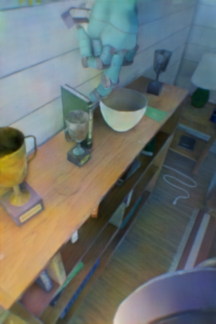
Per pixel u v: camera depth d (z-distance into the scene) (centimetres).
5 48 50.8
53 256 49.8
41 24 56.1
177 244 155.3
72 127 58.3
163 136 132.4
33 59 59.0
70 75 75.3
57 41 63.3
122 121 75.7
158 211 174.6
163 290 14.2
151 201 181.2
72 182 64.7
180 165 214.2
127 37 42.6
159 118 92.2
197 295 13.2
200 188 194.4
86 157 69.3
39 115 71.0
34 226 53.9
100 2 39.7
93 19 41.4
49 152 73.4
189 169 210.9
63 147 75.6
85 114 62.0
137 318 14.1
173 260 146.9
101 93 55.3
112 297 129.0
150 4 101.1
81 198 60.8
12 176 42.1
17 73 56.7
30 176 65.4
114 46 43.4
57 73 69.4
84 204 59.4
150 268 142.3
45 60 63.4
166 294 13.9
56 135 80.1
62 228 53.9
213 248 153.9
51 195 60.9
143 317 13.8
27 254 48.8
